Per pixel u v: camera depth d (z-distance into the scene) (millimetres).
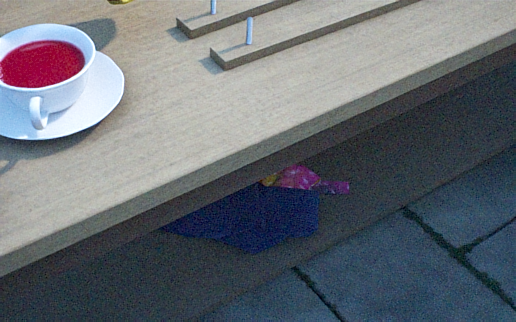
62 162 617
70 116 650
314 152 798
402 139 1597
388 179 1503
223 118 667
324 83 711
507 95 1728
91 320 1226
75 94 637
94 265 1313
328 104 687
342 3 798
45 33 668
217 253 1344
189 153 631
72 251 657
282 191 1435
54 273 663
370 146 1576
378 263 1563
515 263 1574
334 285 1516
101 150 630
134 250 1342
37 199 585
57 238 569
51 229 562
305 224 1371
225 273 1310
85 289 1273
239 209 1389
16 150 626
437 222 1656
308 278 1526
